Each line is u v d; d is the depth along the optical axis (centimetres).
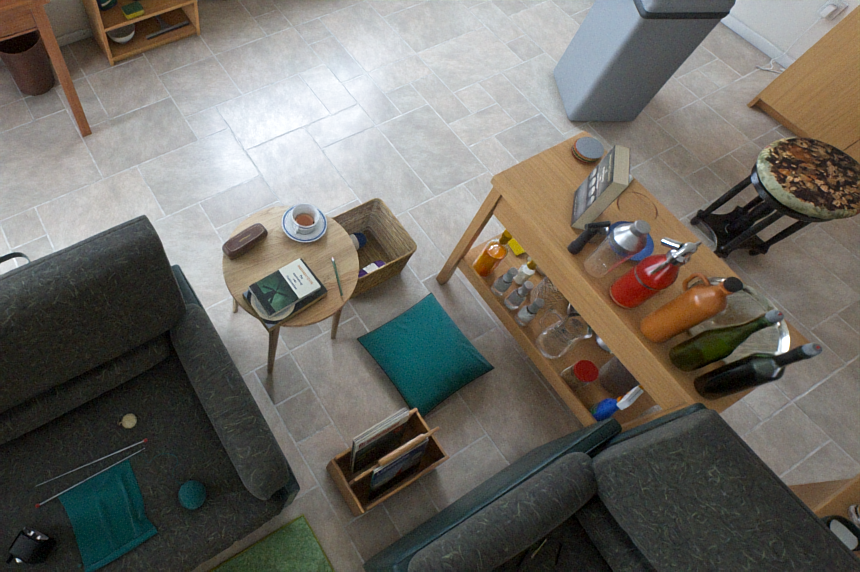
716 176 270.7
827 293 243.5
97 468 161.7
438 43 305.9
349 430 209.5
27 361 139.2
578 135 186.3
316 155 267.5
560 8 323.0
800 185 209.4
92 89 281.5
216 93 283.1
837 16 281.3
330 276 179.3
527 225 176.4
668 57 247.3
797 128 282.4
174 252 240.9
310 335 226.0
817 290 244.0
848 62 251.9
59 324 135.7
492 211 188.5
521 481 151.6
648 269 143.8
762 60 308.1
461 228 251.8
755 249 245.1
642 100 270.0
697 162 274.3
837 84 258.0
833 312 239.4
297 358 221.5
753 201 246.1
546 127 281.2
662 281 142.6
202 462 163.7
